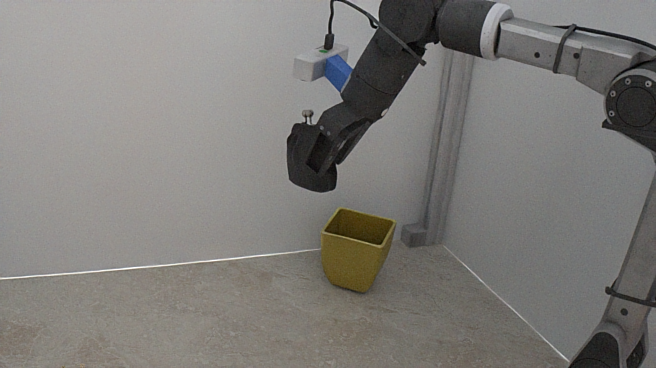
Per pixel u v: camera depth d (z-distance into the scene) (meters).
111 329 1.043
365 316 1.088
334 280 1.150
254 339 1.035
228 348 1.015
